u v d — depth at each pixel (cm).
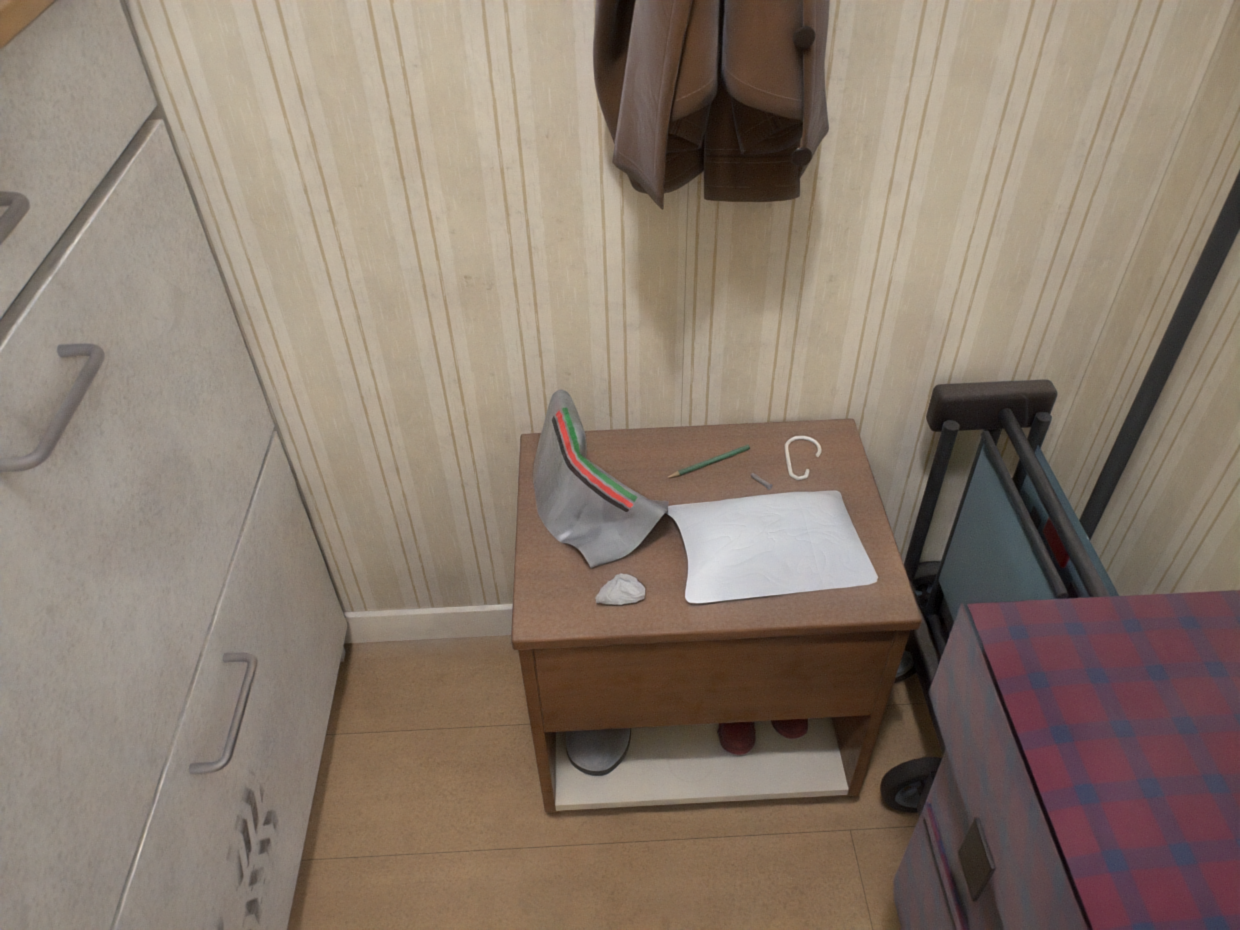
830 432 122.4
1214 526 99.7
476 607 152.2
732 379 122.8
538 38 92.2
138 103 87.9
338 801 136.3
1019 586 106.9
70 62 76.6
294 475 130.9
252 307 111.8
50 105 73.5
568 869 128.6
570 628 101.0
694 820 133.2
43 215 71.8
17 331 67.9
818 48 78.1
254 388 114.0
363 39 91.5
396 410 123.7
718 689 110.2
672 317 115.6
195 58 92.0
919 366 122.7
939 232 109.2
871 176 104.0
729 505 107.1
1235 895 59.0
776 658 106.4
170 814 87.6
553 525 110.7
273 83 94.0
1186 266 102.4
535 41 92.4
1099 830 62.4
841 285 113.6
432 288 111.2
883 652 106.6
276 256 107.3
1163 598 76.3
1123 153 103.5
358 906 125.6
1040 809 63.6
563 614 102.3
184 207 96.8
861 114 99.0
